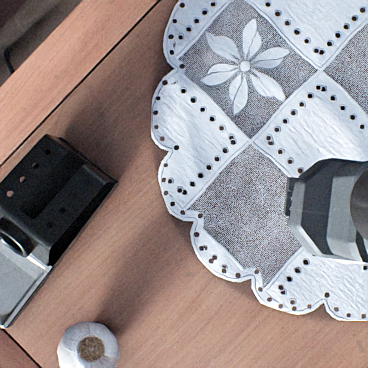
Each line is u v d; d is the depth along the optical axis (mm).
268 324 667
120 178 682
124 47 684
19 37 1040
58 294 684
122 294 679
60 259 672
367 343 659
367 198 241
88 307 681
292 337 665
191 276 674
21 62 1114
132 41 683
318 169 375
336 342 661
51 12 1071
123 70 684
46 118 693
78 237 678
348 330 660
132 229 679
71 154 683
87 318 681
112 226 681
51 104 688
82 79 687
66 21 689
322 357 662
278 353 665
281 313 666
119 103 683
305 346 663
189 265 674
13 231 604
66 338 647
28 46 1092
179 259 675
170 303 675
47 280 685
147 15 683
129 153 681
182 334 673
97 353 640
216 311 671
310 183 374
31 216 685
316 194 374
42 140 625
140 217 679
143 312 677
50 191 684
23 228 600
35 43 1106
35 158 619
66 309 683
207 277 672
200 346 672
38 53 690
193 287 673
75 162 682
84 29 687
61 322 683
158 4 682
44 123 689
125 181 681
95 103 685
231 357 669
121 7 684
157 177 679
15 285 678
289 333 665
